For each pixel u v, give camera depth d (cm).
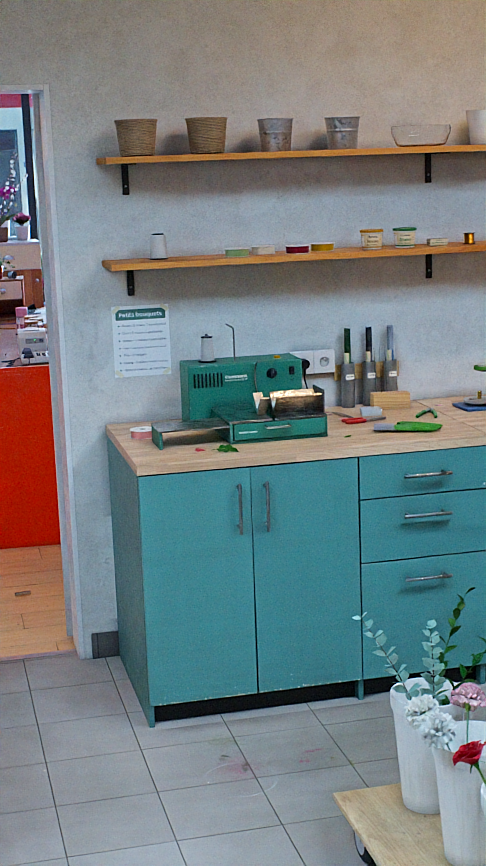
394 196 497.3
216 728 436.6
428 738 303.0
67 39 459.1
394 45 486.6
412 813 342.4
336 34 480.8
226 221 484.0
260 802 385.0
